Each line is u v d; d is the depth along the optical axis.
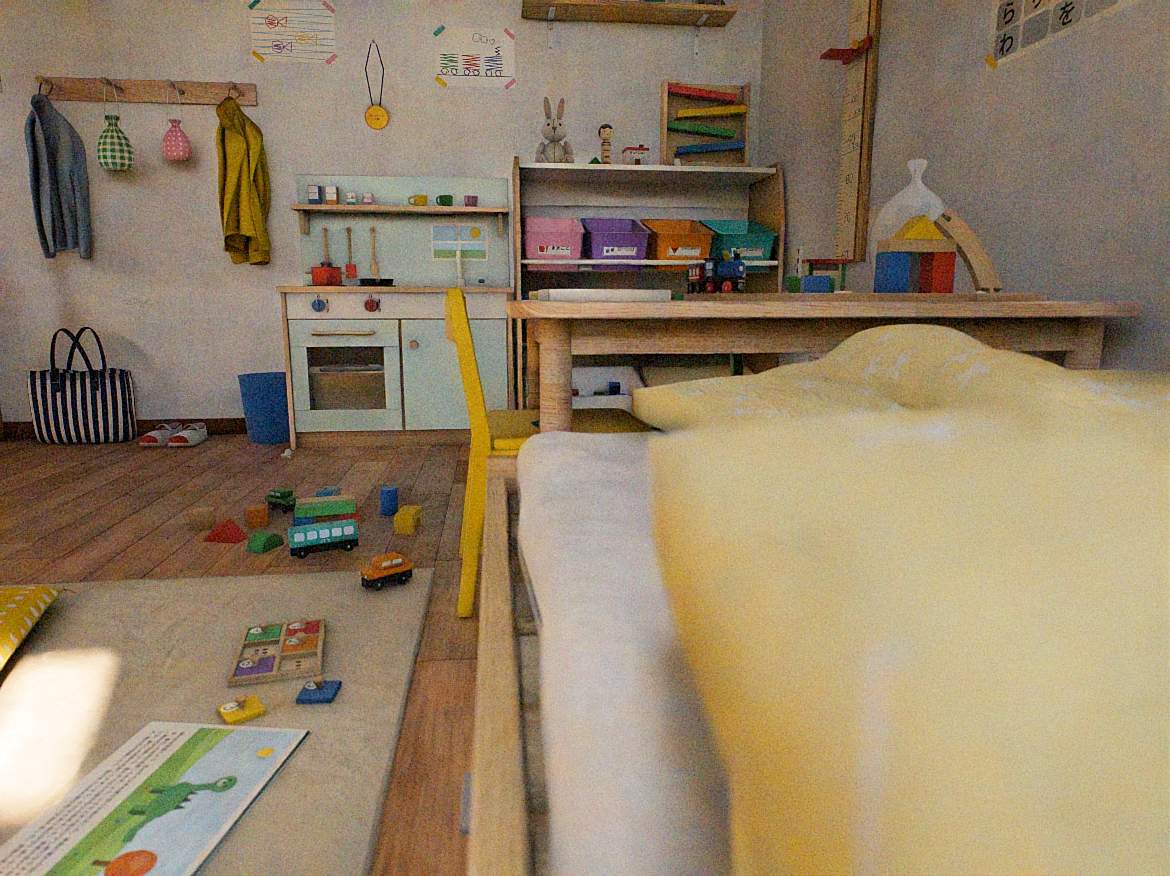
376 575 1.295
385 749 0.848
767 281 2.709
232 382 2.809
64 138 2.484
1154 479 0.104
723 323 1.097
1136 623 0.073
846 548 0.104
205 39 2.600
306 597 1.277
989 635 0.076
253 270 2.749
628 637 0.387
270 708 0.932
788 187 2.593
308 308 2.475
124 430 2.660
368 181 2.711
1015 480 0.115
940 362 0.647
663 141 2.673
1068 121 1.330
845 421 0.191
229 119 2.566
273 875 0.663
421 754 0.848
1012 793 0.057
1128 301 1.211
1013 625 0.077
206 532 1.649
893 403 0.719
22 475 2.177
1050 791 0.057
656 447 0.218
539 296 1.108
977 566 0.091
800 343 1.116
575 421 1.325
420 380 2.558
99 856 0.677
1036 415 0.162
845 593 0.091
